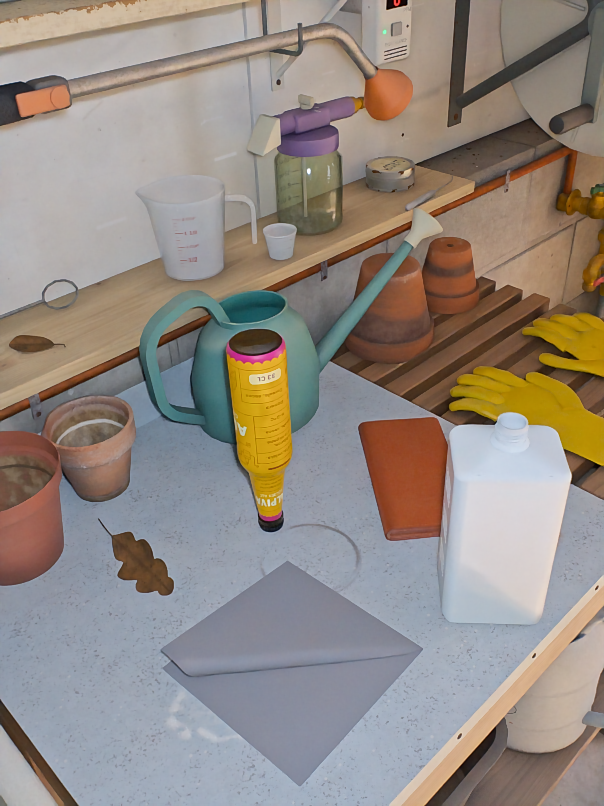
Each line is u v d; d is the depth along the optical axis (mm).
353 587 760
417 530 801
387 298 1047
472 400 970
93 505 871
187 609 746
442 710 649
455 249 1165
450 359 1087
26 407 852
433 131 1344
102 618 741
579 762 1435
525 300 1217
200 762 620
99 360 856
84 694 674
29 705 668
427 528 801
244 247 1056
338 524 831
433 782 689
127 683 682
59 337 876
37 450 805
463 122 1393
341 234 1078
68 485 900
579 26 1134
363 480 887
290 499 866
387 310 1054
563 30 1175
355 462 914
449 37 1275
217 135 1031
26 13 615
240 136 1058
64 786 618
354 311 999
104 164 933
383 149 1272
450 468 655
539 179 1462
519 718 1215
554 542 653
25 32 610
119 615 743
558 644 801
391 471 871
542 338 1143
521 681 758
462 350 1105
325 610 729
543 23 1192
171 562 796
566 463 628
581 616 821
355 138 1216
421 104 1293
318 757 618
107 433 901
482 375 1017
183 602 753
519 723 1222
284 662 679
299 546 807
